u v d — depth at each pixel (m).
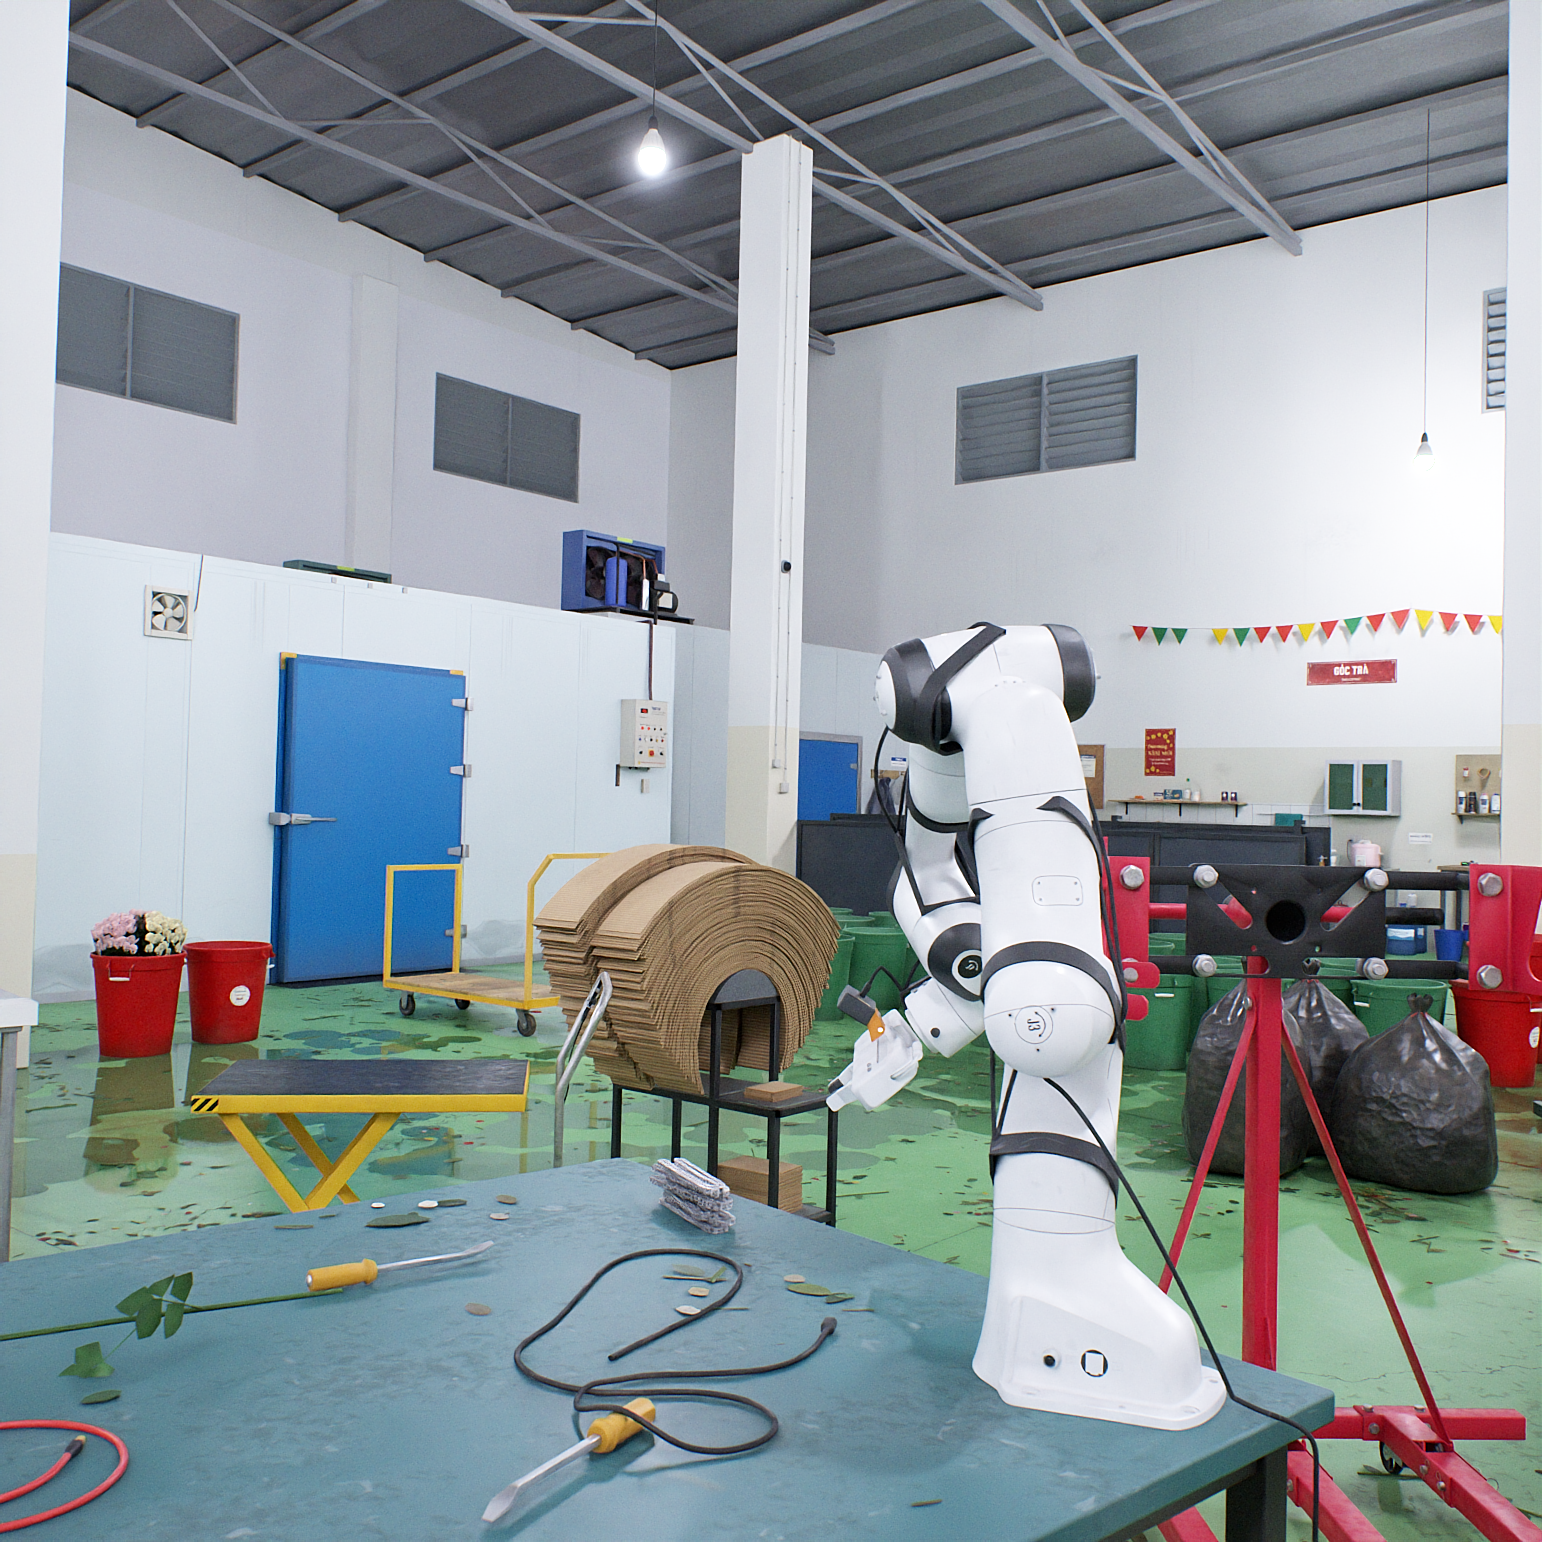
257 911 10.033
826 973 4.600
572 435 20.006
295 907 10.130
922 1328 1.488
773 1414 1.254
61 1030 7.963
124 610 9.321
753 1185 4.169
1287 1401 1.325
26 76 6.876
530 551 19.362
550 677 12.054
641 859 4.264
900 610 18.727
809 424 19.755
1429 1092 5.188
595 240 16.243
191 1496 1.097
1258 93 13.287
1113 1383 1.296
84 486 14.863
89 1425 1.202
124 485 15.179
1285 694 15.614
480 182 16.146
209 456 15.898
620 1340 1.435
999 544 17.858
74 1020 8.317
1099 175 14.966
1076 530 17.218
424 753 10.956
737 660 13.414
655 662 12.992
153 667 9.468
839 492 19.400
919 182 15.345
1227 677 16.017
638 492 20.891
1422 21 11.941
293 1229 1.772
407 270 17.866
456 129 14.767
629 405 20.753
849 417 19.342
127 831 9.338
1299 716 15.513
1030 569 17.580
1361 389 15.236
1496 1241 4.639
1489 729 14.353
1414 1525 2.762
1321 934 2.847
